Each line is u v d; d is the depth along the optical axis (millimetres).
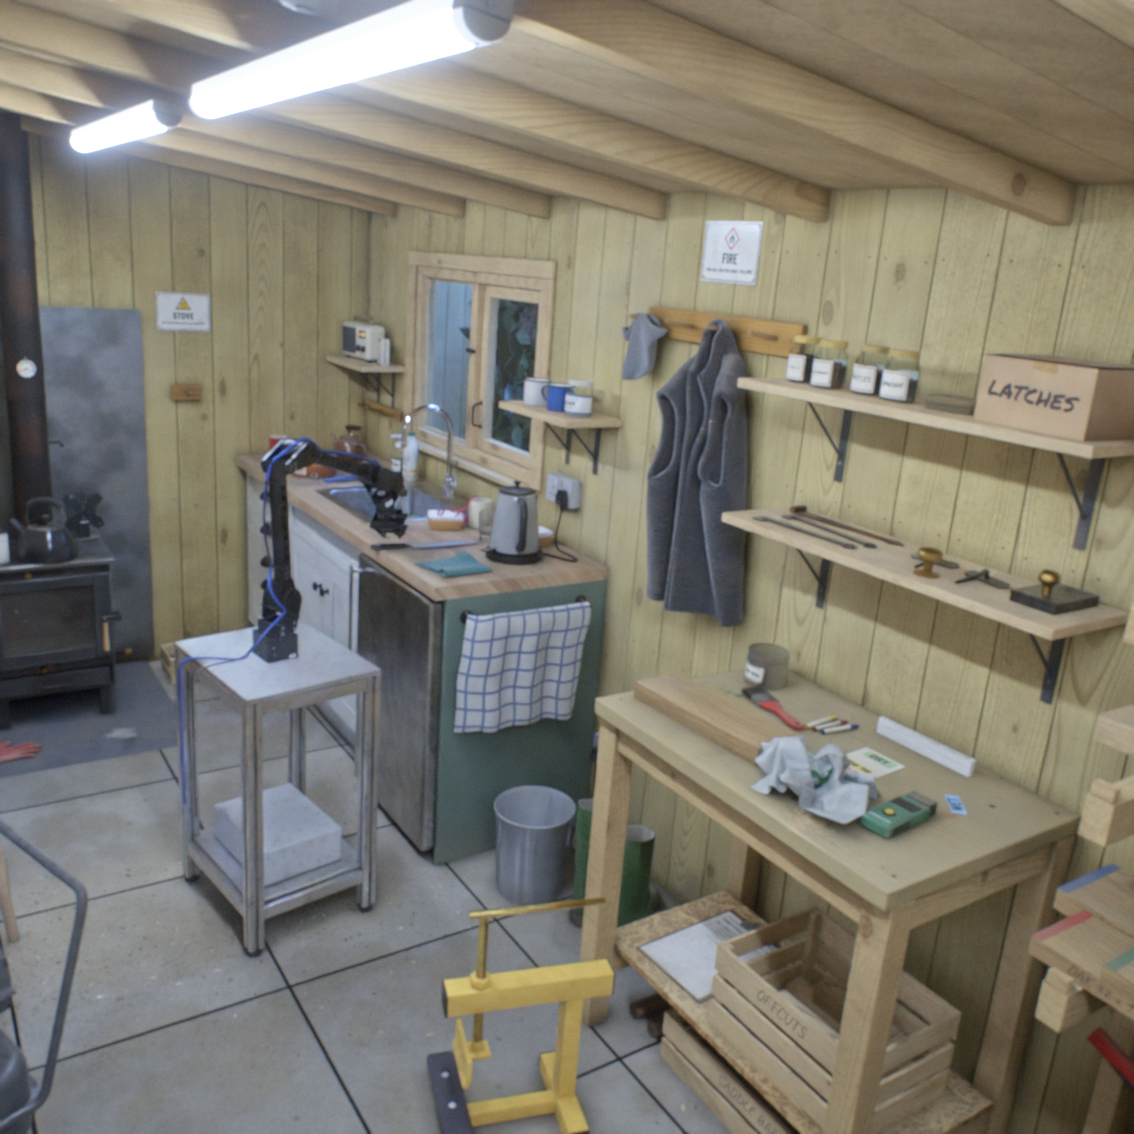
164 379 4233
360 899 2921
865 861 1759
